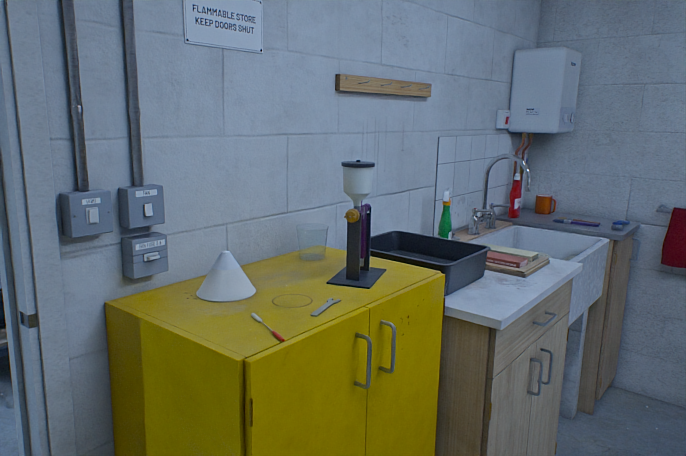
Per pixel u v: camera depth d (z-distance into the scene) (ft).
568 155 9.450
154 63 3.859
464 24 7.351
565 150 9.469
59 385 3.615
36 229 3.358
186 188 4.217
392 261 4.991
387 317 3.995
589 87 9.087
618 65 8.777
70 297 3.626
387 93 6.046
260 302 3.848
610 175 9.082
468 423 4.876
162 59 3.904
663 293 8.853
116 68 3.649
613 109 8.912
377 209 6.342
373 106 5.990
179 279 4.288
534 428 5.921
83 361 3.762
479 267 5.510
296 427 3.332
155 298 3.890
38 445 3.620
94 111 3.574
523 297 5.075
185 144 4.154
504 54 8.506
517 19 8.699
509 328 4.850
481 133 8.268
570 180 9.490
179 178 4.155
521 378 5.322
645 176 8.765
